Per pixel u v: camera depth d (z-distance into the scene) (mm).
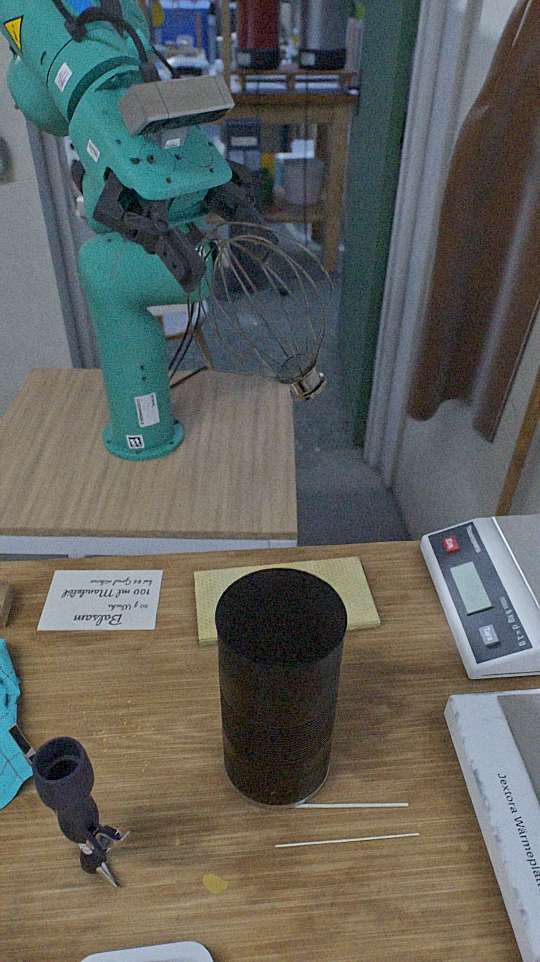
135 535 901
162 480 974
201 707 679
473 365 1476
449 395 1538
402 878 558
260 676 488
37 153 1597
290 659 624
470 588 758
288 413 1114
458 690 698
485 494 1498
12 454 1018
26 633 748
